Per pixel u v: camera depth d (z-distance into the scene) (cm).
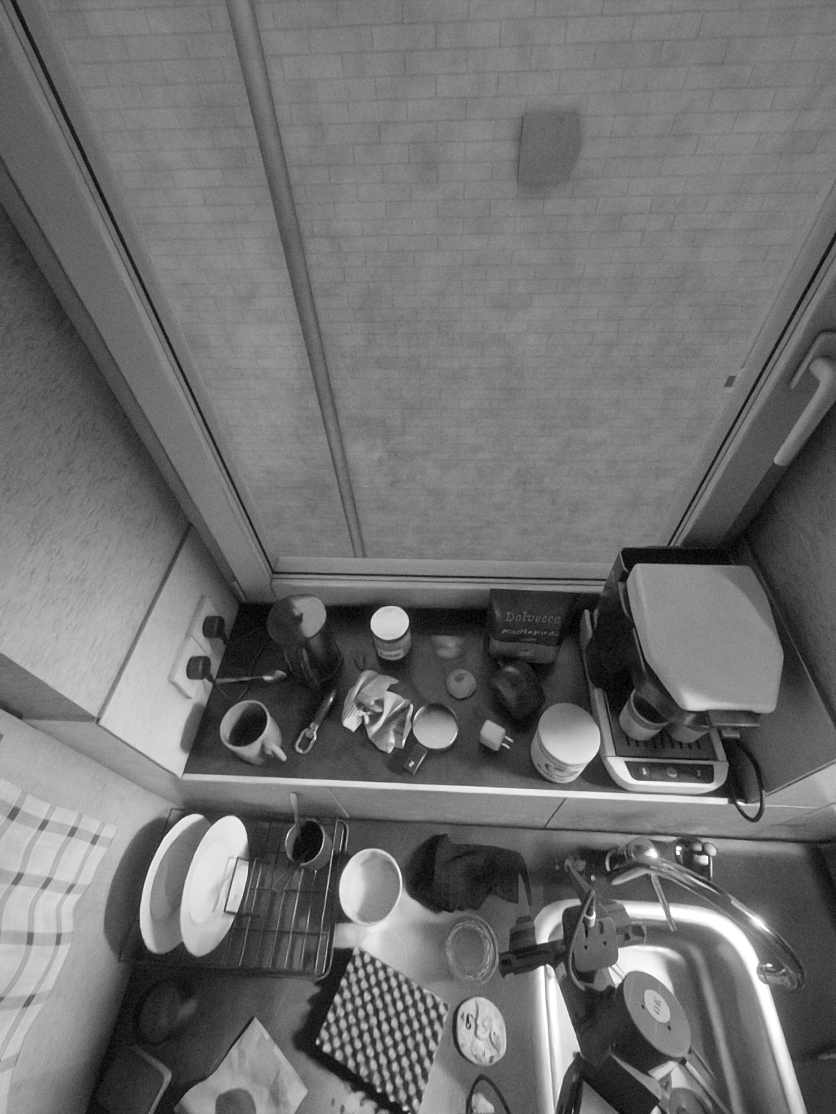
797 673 68.0
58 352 58.0
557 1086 89.1
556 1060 91.3
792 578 70.4
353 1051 79.2
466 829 101.5
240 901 92.9
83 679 62.8
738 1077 87.4
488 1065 79.9
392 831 101.7
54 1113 71.9
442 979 86.8
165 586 79.0
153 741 76.4
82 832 69.1
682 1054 41.9
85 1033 77.9
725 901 65.2
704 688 62.8
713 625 66.5
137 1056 79.3
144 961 82.3
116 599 68.7
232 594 103.1
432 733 87.8
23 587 53.8
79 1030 76.6
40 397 55.6
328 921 92.3
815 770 64.7
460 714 90.1
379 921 86.5
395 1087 76.5
